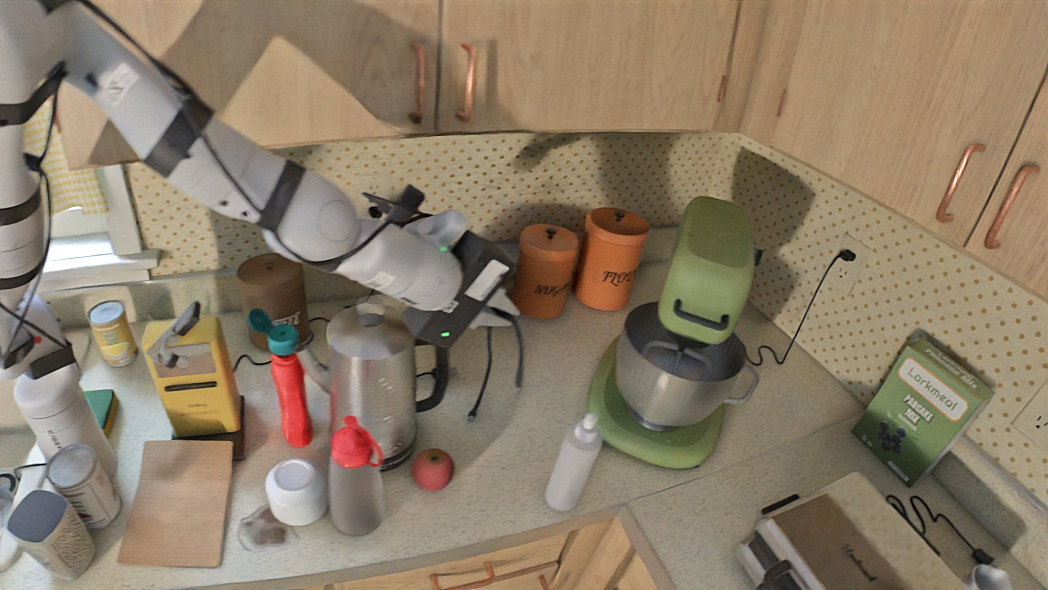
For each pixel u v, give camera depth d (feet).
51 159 2.884
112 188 3.018
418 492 2.435
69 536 1.857
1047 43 1.040
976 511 1.930
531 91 2.194
